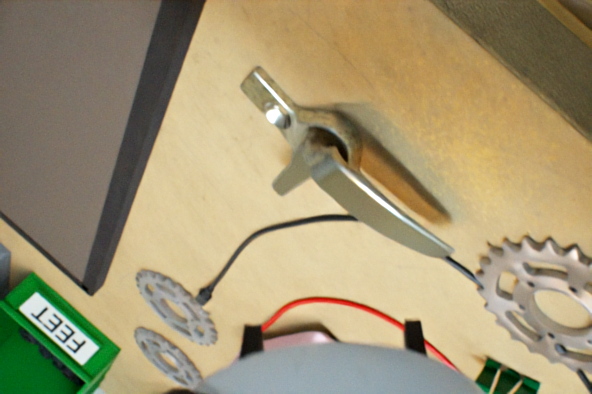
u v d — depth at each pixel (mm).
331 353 154
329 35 275
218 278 457
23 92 426
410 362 154
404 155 294
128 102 365
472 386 156
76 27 348
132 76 348
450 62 251
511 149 260
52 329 671
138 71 342
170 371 630
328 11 267
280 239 391
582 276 274
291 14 279
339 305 401
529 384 340
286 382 147
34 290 678
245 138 350
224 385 154
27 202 540
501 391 339
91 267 549
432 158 286
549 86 243
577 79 248
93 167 437
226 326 509
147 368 678
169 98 361
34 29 372
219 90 337
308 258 387
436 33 246
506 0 252
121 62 345
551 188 261
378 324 390
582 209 259
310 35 281
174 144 391
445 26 242
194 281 491
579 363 308
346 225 348
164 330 586
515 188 271
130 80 351
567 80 247
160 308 547
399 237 289
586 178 249
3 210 583
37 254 647
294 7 276
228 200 396
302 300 417
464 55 245
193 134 374
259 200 378
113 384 786
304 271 399
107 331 675
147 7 307
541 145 251
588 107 245
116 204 451
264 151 347
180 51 322
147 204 456
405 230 283
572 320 300
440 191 295
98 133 405
